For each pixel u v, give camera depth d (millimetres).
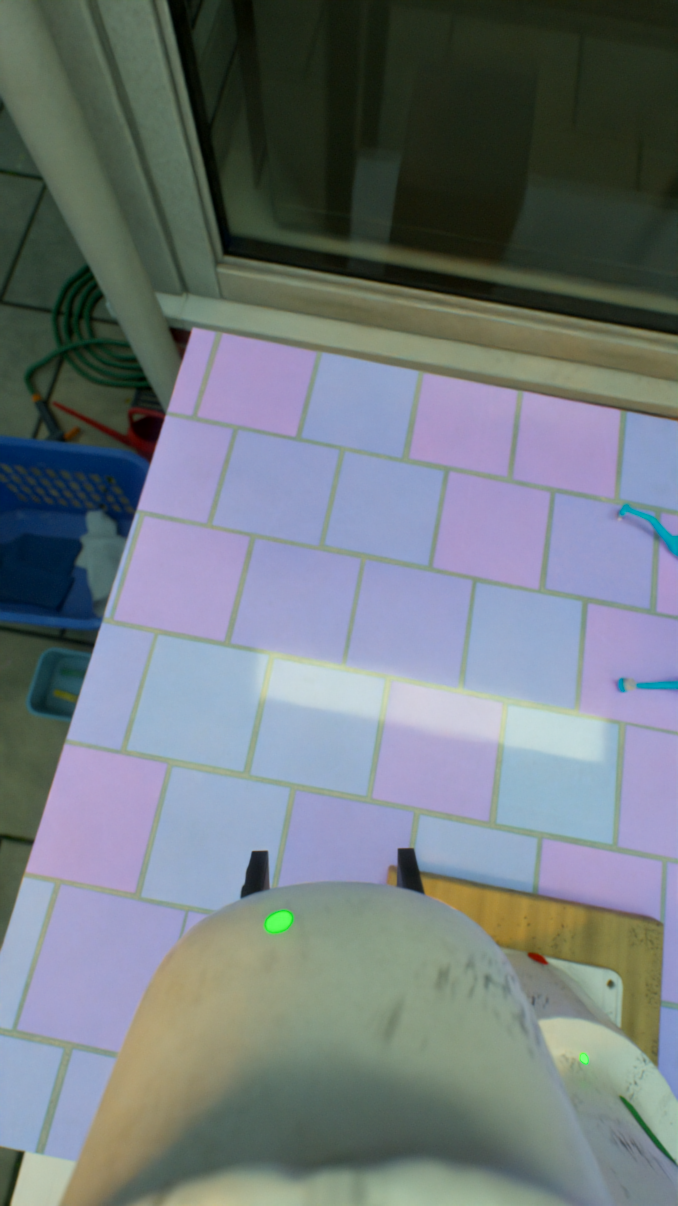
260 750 355
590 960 322
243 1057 65
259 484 400
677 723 371
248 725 359
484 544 396
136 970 323
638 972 322
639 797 358
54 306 1393
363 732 361
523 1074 68
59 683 1181
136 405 1346
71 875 333
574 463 415
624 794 358
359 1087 60
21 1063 309
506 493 406
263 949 80
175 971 84
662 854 350
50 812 341
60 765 348
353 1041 65
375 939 81
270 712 361
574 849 349
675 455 420
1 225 1466
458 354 725
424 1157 54
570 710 370
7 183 1501
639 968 322
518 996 84
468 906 326
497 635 380
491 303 669
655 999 319
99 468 1072
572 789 358
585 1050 246
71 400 1349
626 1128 209
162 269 684
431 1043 66
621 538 402
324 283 679
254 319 725
